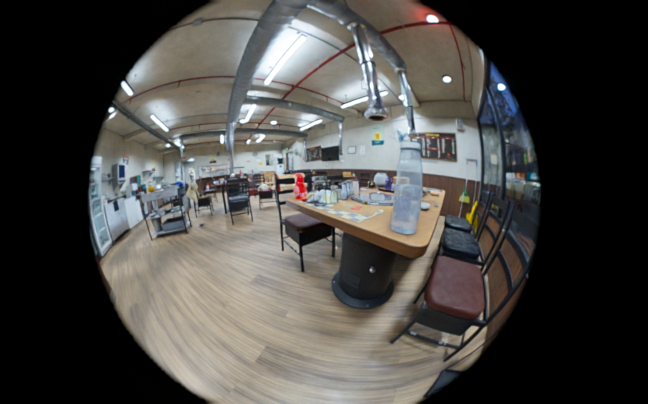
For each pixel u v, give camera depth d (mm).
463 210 1849
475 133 1235
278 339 527
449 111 1604
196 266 1046
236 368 253
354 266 780
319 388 210
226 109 2711
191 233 1772
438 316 265
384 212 558
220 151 6318
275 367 330
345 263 854
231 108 2067
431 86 1370
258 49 733
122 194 1099
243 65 961
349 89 2346
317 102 2835
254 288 941
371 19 416
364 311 721
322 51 1199
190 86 1095
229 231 1997
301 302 843
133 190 1533
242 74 1126
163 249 1127
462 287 281
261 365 325
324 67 1621
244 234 1928
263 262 1309
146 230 1471
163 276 701
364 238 414
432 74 1024
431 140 2234
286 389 192
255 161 7708
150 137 2006
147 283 476
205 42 436
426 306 327
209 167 9756
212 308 635
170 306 447
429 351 242
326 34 826
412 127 1136
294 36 852
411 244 291
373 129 3466
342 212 576
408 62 1023
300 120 4420
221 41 571
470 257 457
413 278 926
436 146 2171
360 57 572
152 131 1592
